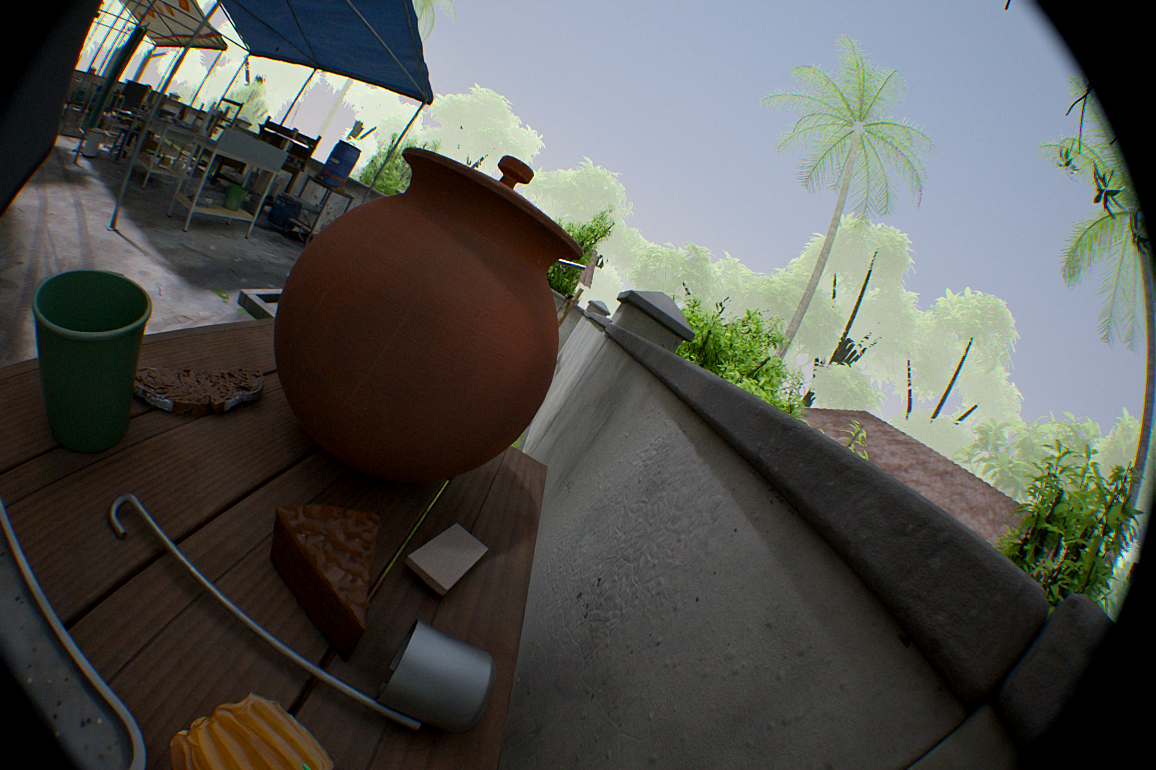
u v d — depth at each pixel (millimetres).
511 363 306
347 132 19561
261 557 208
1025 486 3190
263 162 2448
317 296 249
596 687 275
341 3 2422
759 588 202
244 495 247
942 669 54
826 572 160
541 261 353
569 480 843
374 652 203
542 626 472
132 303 177
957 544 81
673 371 562
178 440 225
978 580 61
